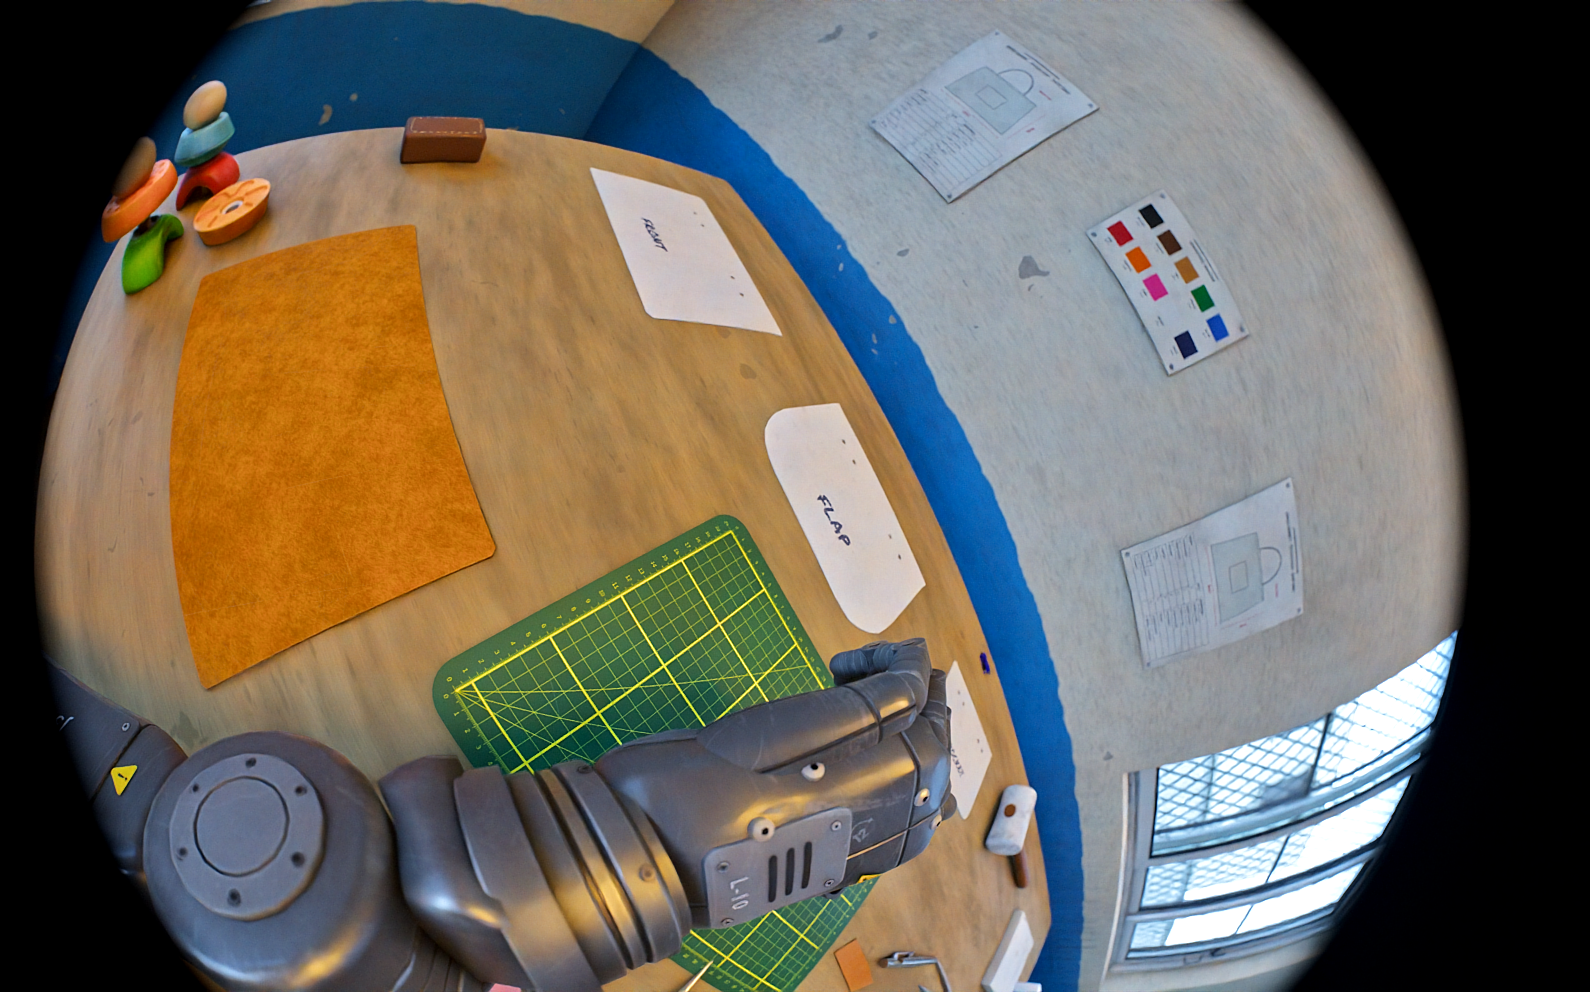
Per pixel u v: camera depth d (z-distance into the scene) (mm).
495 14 288
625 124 726
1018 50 210
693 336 354
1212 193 149
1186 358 273
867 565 394
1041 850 513
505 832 52
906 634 402
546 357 251
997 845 369
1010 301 417
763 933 188
